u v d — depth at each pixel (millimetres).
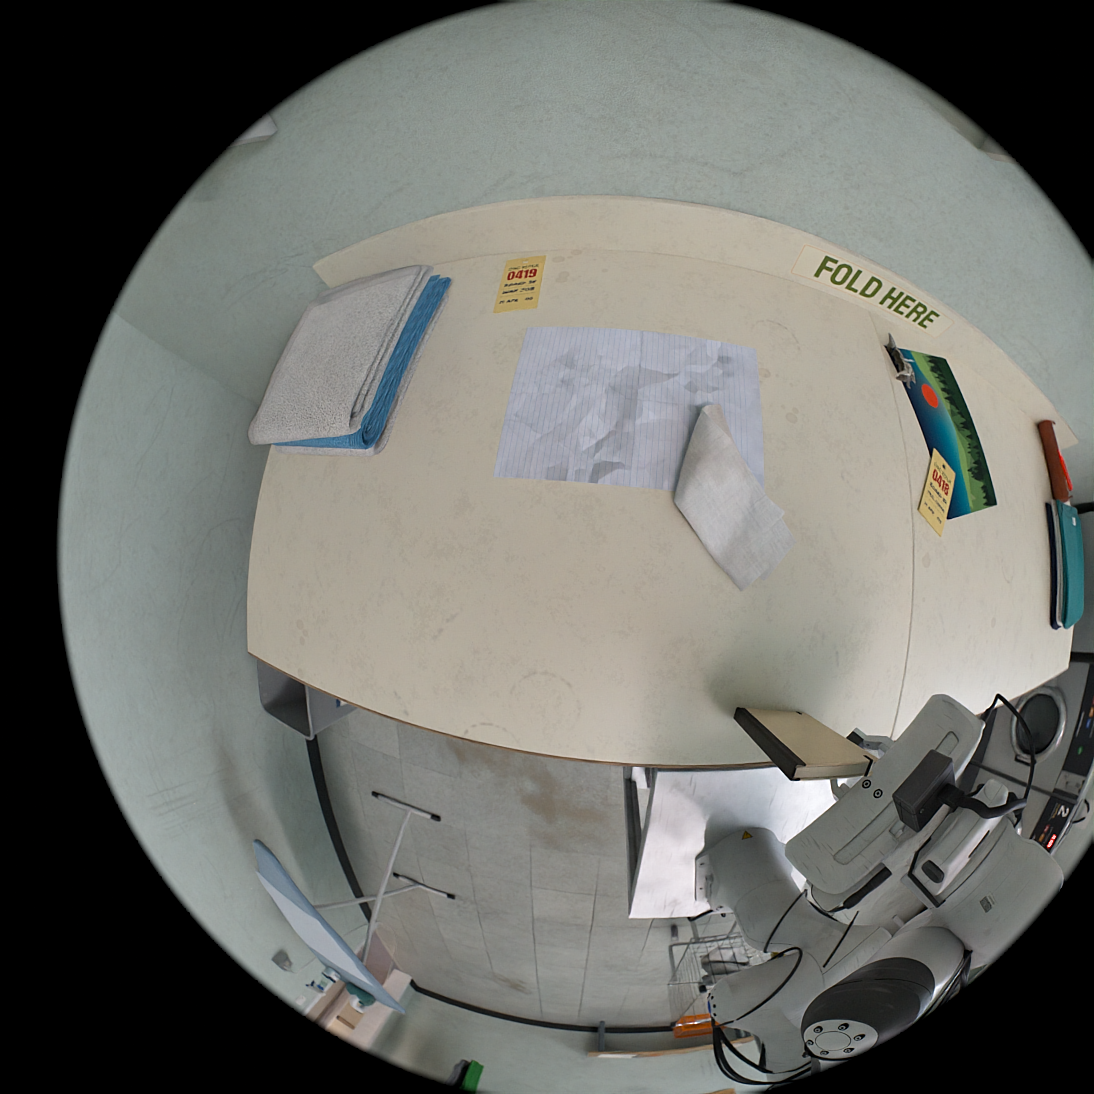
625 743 335
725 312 389
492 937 1033
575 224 352
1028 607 344
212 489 629
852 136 109
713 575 354
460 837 1127
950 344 369
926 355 392
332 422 279
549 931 1053
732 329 386
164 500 396
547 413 372
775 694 340
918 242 221
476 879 1096
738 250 367
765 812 474
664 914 445
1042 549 356
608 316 387
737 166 228
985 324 278
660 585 353
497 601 351
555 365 379
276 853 579
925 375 387
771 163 207
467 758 1175
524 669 344
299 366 292
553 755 336
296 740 1017
